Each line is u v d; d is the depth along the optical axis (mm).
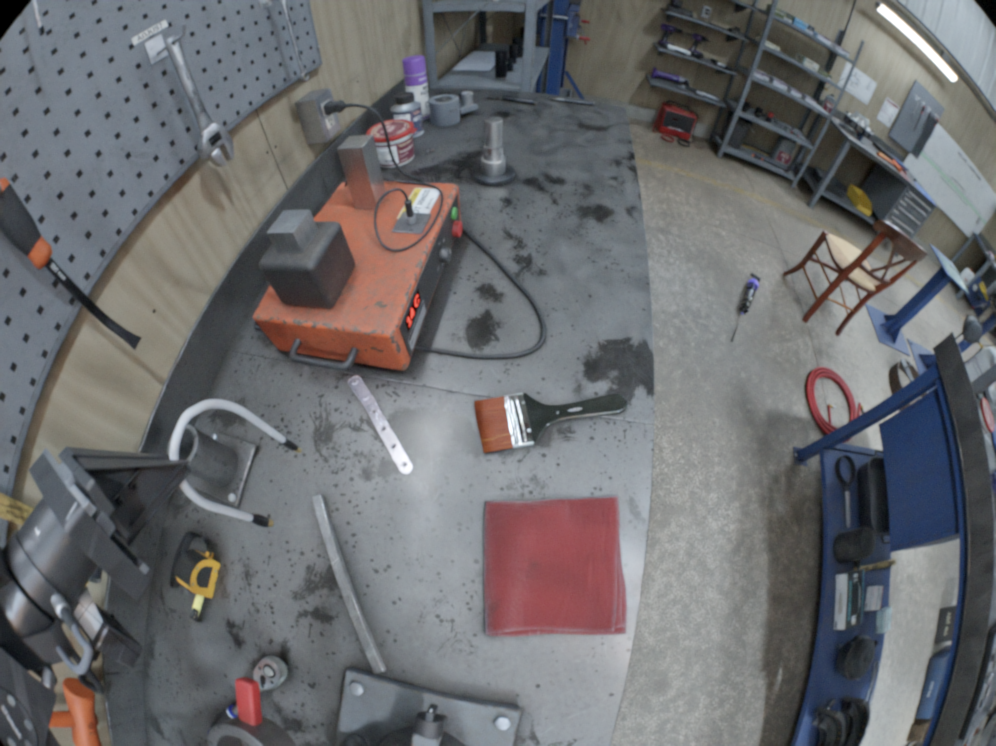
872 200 2221
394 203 580
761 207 2299
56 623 64
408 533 459
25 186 108
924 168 1676
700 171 2443
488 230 703
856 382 1620
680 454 1439
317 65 551
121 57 146
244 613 390
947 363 586
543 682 376
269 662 334
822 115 1935
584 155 855
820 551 1221
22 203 102
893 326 1750
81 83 111
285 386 547
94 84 133
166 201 369
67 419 261
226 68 340
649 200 2181
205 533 435
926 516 625
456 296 626
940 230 2125
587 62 2423
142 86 212
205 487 459
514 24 2186
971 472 437
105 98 165
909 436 786
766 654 1043
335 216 568
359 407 535
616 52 2267
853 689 741
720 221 2144
